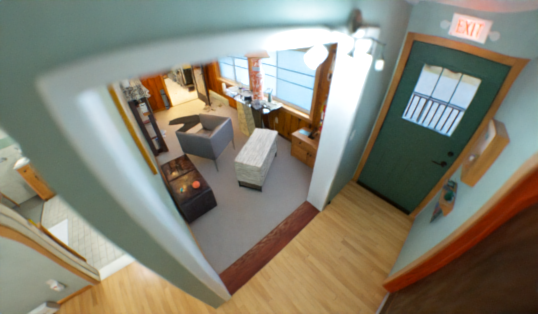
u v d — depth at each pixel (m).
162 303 1.503
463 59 1.215
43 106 0.262
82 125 0.324
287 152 3.361
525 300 0.395
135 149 1.116
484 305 0.470
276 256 1.901
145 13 0.321
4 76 0.199
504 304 0.423
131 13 0.305
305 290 1.620
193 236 2.033
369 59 0.915
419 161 1.876
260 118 3.517
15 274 0.937
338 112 1.507
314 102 2.717
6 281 0.922
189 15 0.380
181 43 0.388
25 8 0.187
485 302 0.473
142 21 0.325
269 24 0.532
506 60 0.950
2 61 0.192
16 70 0.206
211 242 2.035
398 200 2.277
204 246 1.995
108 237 0.483
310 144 2.696
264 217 2.297
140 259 0.613
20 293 1.007
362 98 1.416
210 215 2.329
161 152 3.394
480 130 1.290
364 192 2.559
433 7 1.218
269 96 3.302
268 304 1.534
